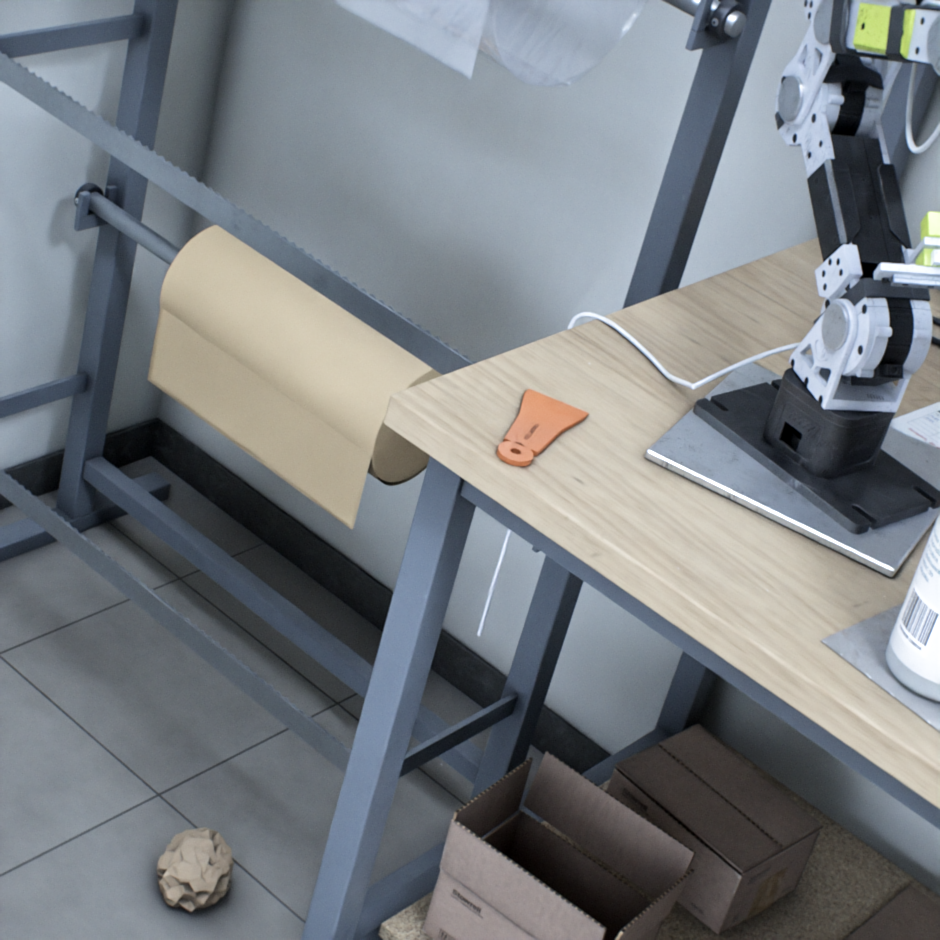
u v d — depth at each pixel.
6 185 2.780
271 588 2.873
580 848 2.436
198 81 2.957
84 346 2.943
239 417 2.603
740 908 2.371
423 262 2.827
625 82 2.529
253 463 3.170
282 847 2.653
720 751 2.484
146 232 2.733
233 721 2.833
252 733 2.821
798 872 2.442
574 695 2.865
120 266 2.864
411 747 2.874
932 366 2.158
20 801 2.613
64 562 3.038
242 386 2.583
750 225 2.468
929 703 1.653
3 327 2.918
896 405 1.861
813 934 2.406
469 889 2.194
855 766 1.692
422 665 2.022
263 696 2.489
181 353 2.642
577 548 1.763
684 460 1.861
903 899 2.482
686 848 2.219
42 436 3.102
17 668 2.820
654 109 2.512
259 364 2.548
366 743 2.071
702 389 2.001
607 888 2.283
